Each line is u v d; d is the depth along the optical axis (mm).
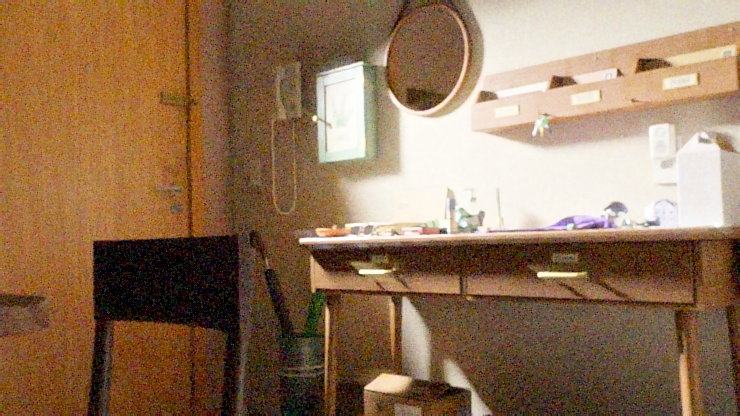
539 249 1710
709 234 1421
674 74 1811
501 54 2269
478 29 2332
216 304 957
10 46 2655
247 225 3210
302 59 2953
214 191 3240
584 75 2052
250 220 3195
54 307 2723
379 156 2640
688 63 1843
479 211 2112
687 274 1468
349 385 2684
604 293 1594
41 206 2707
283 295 3027
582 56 2061
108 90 2913
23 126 2674
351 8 2751
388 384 2222
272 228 3083
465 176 2364
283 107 2982
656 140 1878
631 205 1968
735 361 1702
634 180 1962
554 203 2133
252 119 3191
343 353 2767
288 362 2683
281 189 3042
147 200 3011
